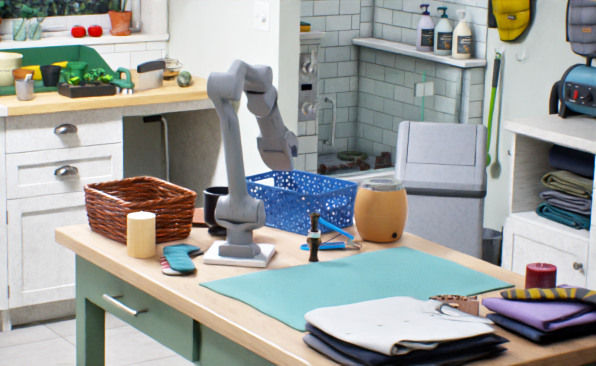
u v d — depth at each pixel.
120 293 3.650
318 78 6.029
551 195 5.568
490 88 6.516
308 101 6.019
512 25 6.284
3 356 5.488
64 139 5.710
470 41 6.519
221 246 3.572
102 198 3.748
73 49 6.281
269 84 3.619
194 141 6.393
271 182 5.977
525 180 5.663
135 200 3.941
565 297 3.143
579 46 5.970
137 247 3.595
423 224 5.644
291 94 5.909
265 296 3.309
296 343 3.015
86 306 3.853
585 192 5.421
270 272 3.490
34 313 5.879
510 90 6.408
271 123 3.705
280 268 3.525
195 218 3.937
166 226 3.733
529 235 5.547
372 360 2.808
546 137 5.379
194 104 6.031
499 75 6.457
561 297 3.143
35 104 5.583
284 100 5.896
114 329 5.821
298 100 5.990
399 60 6.899
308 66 5.938
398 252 3.692
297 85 5.916
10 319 5.758
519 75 6.349
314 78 6.013
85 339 3.872
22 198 5.662
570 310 3.112
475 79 6.505
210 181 6.313
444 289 3.395
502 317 3.136
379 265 3.576
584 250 5.309
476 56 6.557
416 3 6.876
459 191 5.592
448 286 3.419
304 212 3.829
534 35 6.245
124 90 5.852
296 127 5.955
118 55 6.439
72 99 5.705
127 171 6.590
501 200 6.533
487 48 6.505
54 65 5.996
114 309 3.688
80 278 3.855
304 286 3.391
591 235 5.271
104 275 3.716
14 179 5.626
